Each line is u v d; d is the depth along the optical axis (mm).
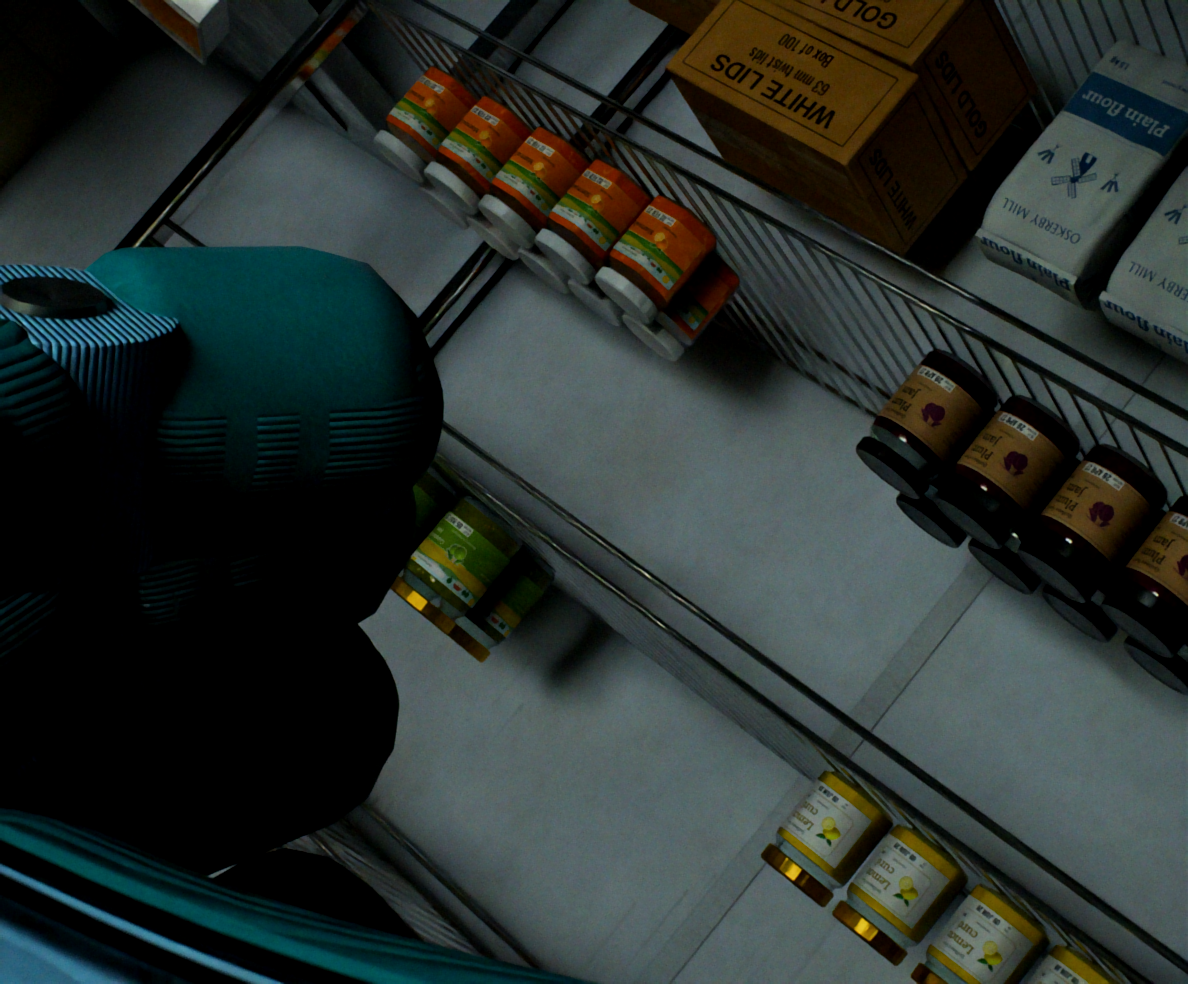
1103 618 1663
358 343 109
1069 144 1836
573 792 2097
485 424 2368
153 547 107
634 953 1986
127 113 2894
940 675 1994
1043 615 1980
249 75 2786
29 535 95
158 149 2829
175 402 103
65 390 97
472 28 2048
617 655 2152
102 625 122
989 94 2048
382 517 114
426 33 2074
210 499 105
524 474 2311
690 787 2046
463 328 2449
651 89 2508
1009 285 2171
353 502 111
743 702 1693
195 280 106
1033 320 2139
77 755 131
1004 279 2177
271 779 139
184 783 136
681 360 2298
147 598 123
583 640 2178
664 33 2479
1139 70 1843
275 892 145
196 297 106
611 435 2288
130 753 135
